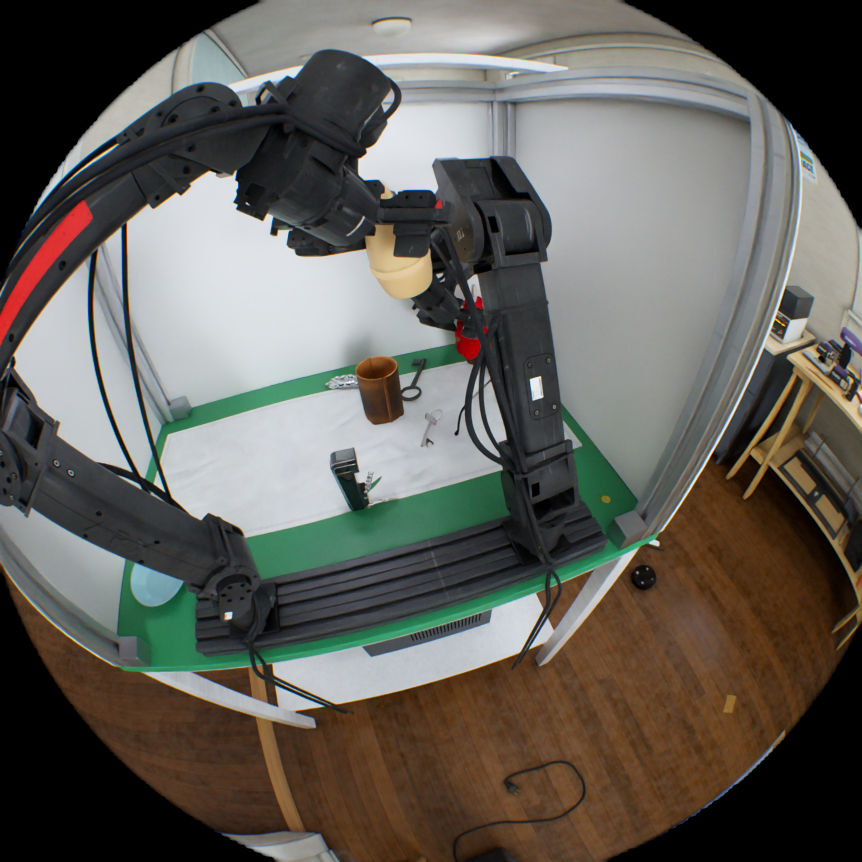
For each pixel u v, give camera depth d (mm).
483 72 3271
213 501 581
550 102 447
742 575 1224
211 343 707
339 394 778
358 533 536
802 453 1303
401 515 557
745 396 1405
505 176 356
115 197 125
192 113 118
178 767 723
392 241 351
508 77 2988
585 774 799
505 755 888
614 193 416
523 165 594
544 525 420
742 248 239
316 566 497
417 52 2781
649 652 1082
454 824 709
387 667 939
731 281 265
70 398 417
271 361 784
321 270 693
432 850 625
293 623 407
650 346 449
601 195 441
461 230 326
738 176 233
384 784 823
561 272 602
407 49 2618
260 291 677
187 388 749
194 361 716
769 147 160
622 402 539
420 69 3094
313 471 626
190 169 143
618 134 359
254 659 357
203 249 581
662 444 469
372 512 563
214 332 694
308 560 504
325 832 655
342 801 765
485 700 1034
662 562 1338
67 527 190
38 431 176
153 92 670
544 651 1003
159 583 457
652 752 804
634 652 1093
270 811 686
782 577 1163
